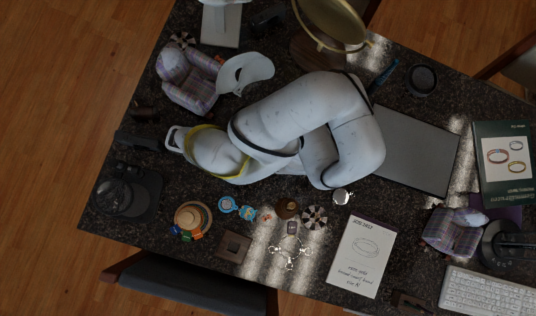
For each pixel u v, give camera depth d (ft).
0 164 4.952
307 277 3.481
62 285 5.018
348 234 3.581
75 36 5.343
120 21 5.524
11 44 5.113
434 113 3.976
